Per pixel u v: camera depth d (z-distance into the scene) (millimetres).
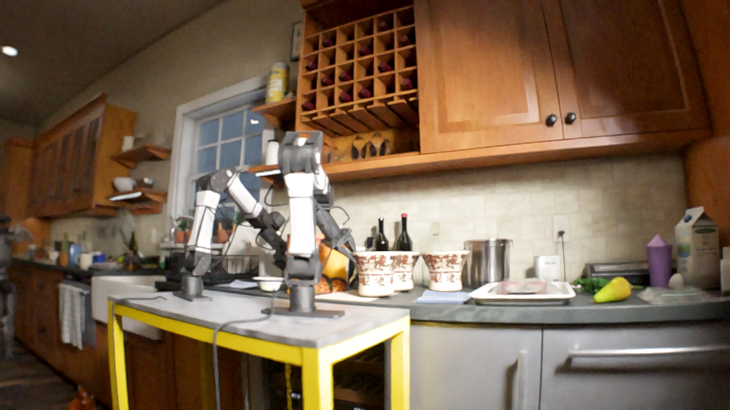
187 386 1414
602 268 1168
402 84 1519
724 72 787
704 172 1010
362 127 1769
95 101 2713
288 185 837
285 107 1883
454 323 955
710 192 974
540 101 1189
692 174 1115
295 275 867
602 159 1349
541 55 1198
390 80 1551
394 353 912
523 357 810
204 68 2569
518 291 912
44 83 3468
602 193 1338
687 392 669
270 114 1973
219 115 2569
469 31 1330
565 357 817
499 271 1314
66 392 1987
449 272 1222
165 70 2845
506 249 1334
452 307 938
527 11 1232
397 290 1302
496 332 902
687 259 877
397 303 1025
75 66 3233
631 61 1055
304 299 835
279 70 1966
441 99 1357
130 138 2743
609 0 1097
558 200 1415
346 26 1629
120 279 1991
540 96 1189
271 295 1205
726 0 693
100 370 1788
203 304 952
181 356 1444
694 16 897
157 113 2803
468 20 1336
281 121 2064
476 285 1341
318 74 1660
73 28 2596
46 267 2277
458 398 921
